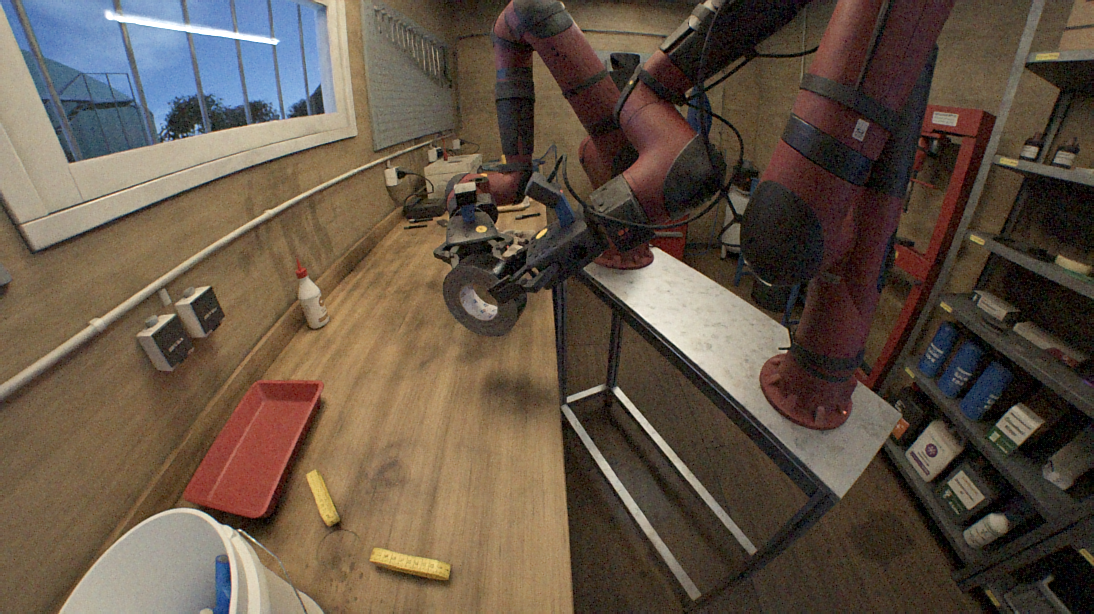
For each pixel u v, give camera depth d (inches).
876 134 8.24
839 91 8.12
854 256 15.36
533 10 19.73
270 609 7.18
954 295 35.30
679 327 29.83
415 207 60.01
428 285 38.46
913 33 5.60
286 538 13.76
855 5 6.32
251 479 16.48
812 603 30.03
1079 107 15.61
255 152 23.79
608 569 40.63
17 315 6.55
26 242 6.85
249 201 24.46
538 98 104.41
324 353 28.29
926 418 39.03
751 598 33.23
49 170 7.45
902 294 54.66
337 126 38.52
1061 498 15.91
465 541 15.09
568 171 118.54
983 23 23.70
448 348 28.74
